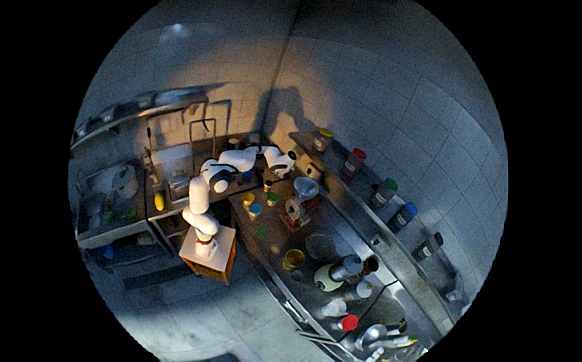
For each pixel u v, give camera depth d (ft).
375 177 3.185
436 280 1.553
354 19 2.078
